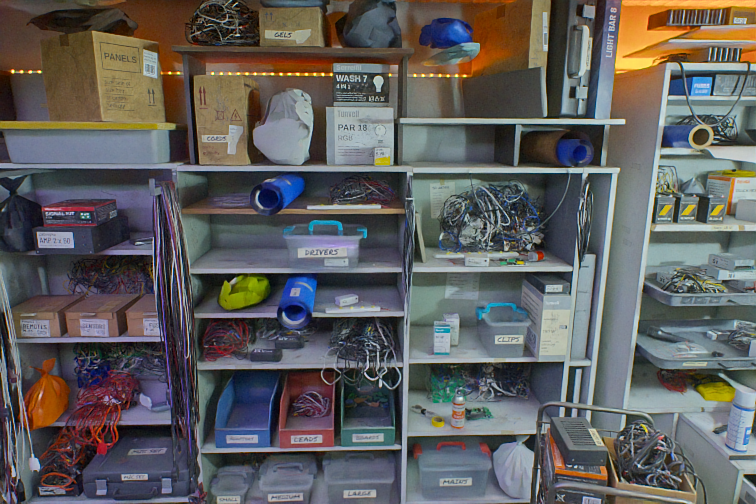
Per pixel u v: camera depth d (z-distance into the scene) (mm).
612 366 2055
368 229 2170
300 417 2211
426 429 2028
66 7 1941
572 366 2147
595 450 1355
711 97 1719
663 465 1445
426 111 2080
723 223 1847
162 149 1757
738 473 1686
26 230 1741
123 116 1667
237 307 1858
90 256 2150
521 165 1904
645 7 2023
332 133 1809
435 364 2244
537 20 1680
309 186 2119
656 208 1825
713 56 1691
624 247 1959
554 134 1804
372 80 1800
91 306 1905
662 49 1758
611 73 1739
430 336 2155
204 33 1669
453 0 1955
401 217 2009
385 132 1815
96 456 2108
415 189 2139
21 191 1994
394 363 1942
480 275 2236
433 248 2162
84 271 2163
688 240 2244
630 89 1911
